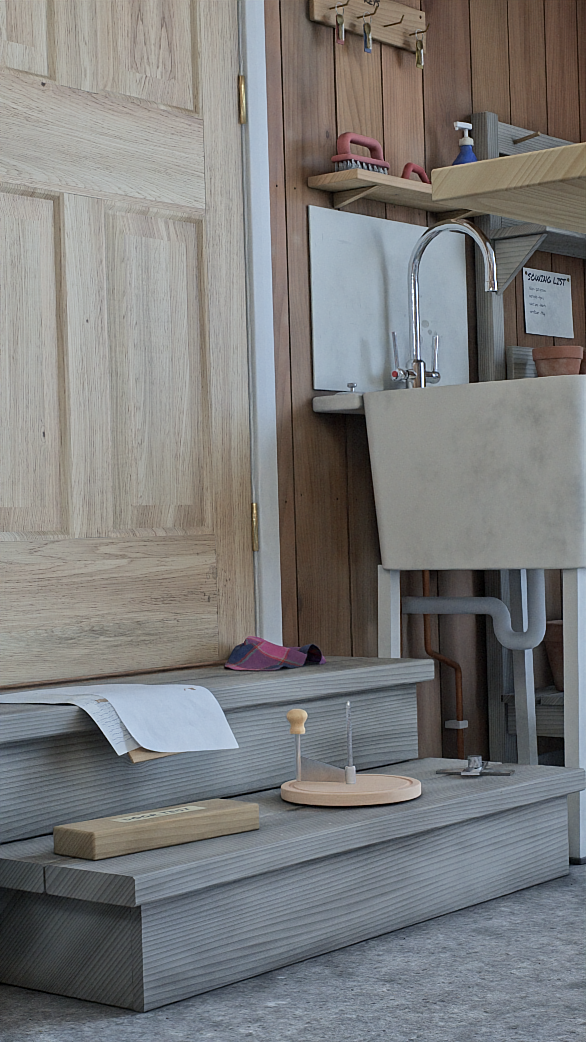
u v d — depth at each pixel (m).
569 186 0.933
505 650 3.956
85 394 3.072
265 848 2.454
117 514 3.139
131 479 3.158
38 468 2.990
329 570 3.575
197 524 3.299
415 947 2.609
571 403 3.177
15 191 2.969
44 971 2.410
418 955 2.560
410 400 3.388
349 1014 2.263
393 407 3.413
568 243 4.041
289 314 3.498
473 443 3.307
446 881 2.818
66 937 2.382
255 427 3.402
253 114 3.407
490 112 3.960
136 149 3.181
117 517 3.139
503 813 2.947
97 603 3.082
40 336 3.000
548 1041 2.121
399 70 3.795
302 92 3.544
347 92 3.655
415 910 2.752
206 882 2.361
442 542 3.367
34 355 2.988
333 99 3.620
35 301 2.993
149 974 2.304
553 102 4.275
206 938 2.388
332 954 2.581
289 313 3.498
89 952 2.356
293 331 3.505
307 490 3.527
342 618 3.604
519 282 4.141
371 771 3.153
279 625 3.428
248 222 3.404
